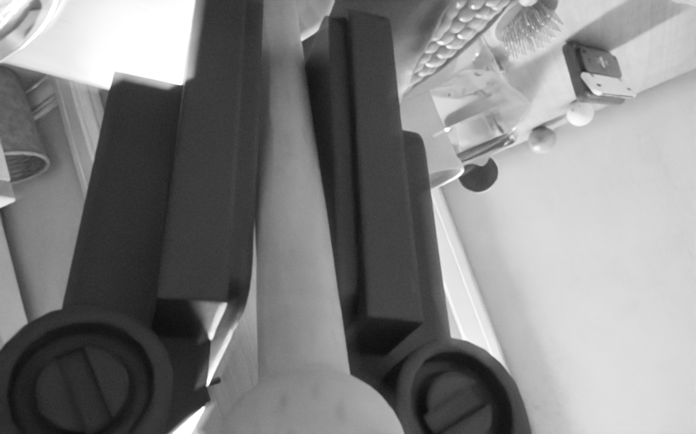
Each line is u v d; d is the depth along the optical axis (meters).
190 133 0.053
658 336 1.163
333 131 0.060
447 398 0.051
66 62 0.213
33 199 1.884
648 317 1.171
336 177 0.057
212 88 0.056
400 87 0.166
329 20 0.068
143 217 0.056
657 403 1.164
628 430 1.185
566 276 1.232
